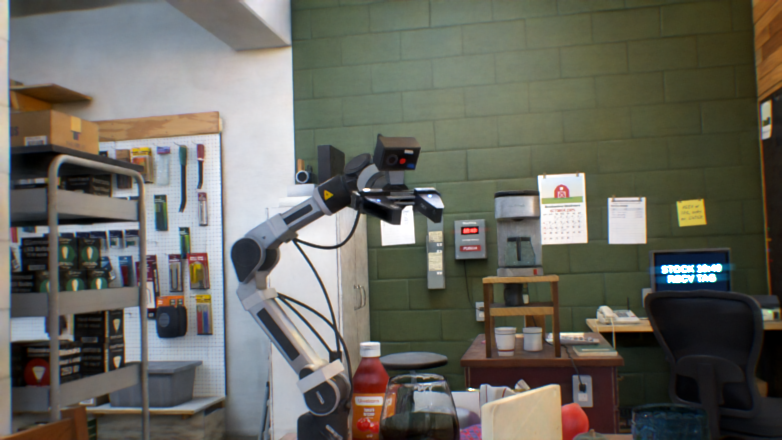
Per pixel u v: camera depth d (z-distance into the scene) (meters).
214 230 4.506
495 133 4.232
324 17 4.473
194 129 4.540
